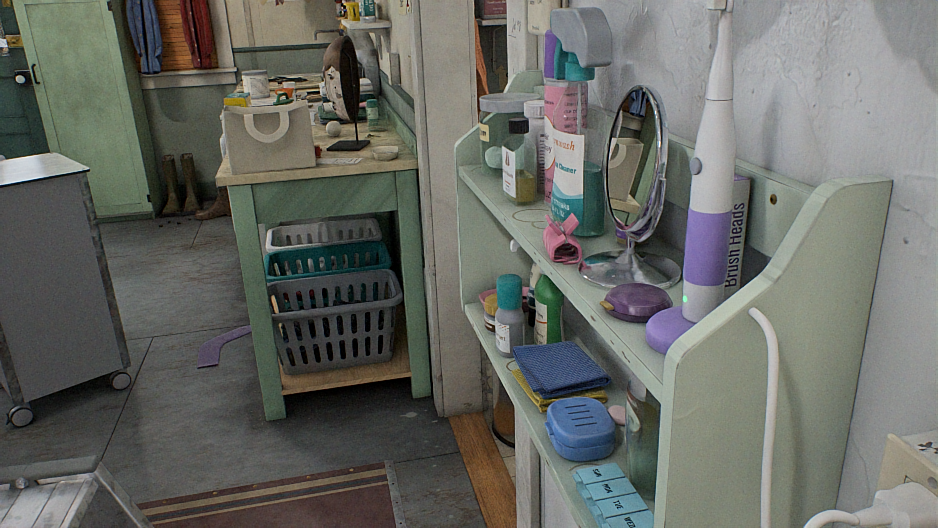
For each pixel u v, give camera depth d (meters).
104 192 4.822
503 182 0.884
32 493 1.047
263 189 2.287
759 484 0.488
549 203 0.848
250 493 2.182
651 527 0.627
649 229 0.578
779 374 0.459
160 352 3.088
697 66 0.628
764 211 0.532
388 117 3.072
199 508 2.127
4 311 2.452
